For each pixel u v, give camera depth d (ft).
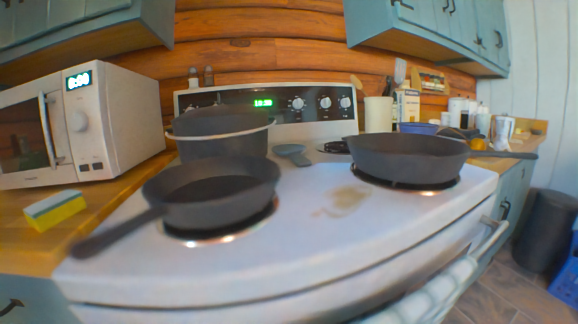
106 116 0.990
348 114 2.600
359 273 0.593
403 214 0.676
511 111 2.956
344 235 0.606
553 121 1.948
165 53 2.010
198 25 2.052
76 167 0.915
